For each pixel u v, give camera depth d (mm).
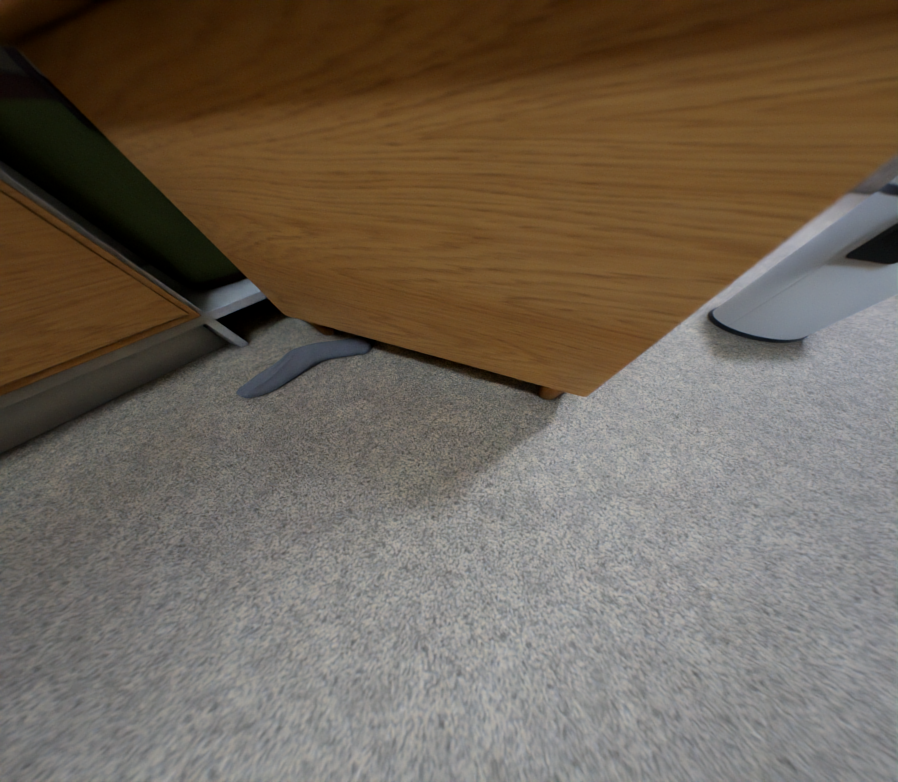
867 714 162
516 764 153
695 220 113
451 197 148
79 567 234
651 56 82
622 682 175
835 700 166
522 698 171
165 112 176
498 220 149
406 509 262
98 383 373
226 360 459
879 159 82
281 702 173
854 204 1182
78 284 286
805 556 222
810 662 178
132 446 330
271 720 168
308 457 310
